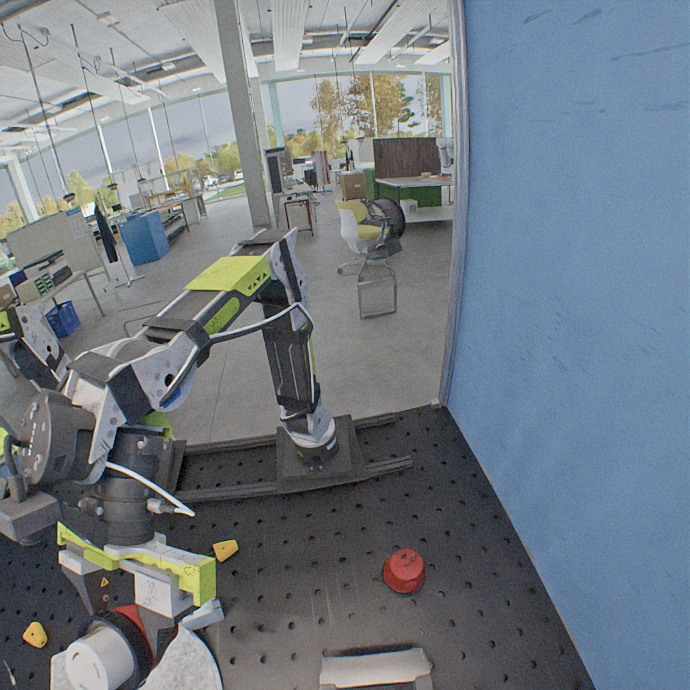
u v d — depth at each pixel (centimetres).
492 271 47.1
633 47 14.1
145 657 15.5
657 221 17.8
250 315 318.2
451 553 45.4
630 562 21.8
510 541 44.7
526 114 29.2
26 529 11.9
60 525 21.1
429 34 937.9
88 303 446.0
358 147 1319.7
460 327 62.0
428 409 75.5
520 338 42.4
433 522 51.1
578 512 31.5
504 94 31.6
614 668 20.8
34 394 238.8
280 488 58.7
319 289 352.2
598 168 22.3
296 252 486.8
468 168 45.0
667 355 19.1
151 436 22.1
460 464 60.8
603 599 24.8
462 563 43.5
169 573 17.5
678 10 10.3
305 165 1439.1
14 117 783.9
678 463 17.8
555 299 33.9
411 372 215.6
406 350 237.8
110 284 516.9
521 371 43.6
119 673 13.7
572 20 18.0
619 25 14.3
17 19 302.1
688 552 15.8
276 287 41.9
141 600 16.5
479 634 33.2
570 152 25.3
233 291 30.2
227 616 39.5
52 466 14.5
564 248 30.5
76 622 35.3
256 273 33.1
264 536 52.4
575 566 30.4
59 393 17.0
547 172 29.3
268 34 850.1
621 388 24.6
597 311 27.0
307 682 30.7
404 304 300.4
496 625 33.7
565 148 25.7
